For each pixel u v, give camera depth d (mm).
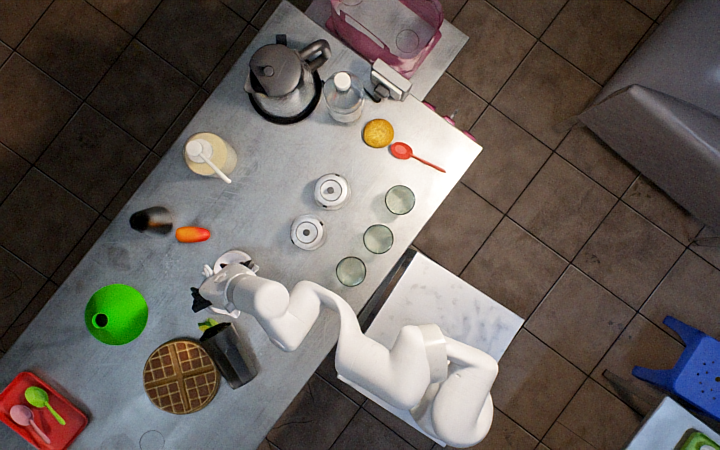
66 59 2535
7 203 2525
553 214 2534
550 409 2522
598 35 2546
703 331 2530
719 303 2532
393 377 1170
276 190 1670
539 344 2526
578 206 2535
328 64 1676
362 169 1672
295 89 1477
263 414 1661
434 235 2531
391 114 1675
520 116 2540
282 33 1677
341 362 1221
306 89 1541
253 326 1665
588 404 2524
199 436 1660
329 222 1670
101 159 2530
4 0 2537
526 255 2531
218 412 1661
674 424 2025
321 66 1676
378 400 1796
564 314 2528
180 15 2539
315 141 1673
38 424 1657
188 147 1439
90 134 2531
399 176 1672
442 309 1801
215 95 1673
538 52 2544
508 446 2520
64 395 1660
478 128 2538
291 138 1673
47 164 2528
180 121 2533
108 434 1659
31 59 2535
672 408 2026
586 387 2525
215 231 1668
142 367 1662
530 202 2535
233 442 1660
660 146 1946
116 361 1662
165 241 1667
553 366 2525
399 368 1169
